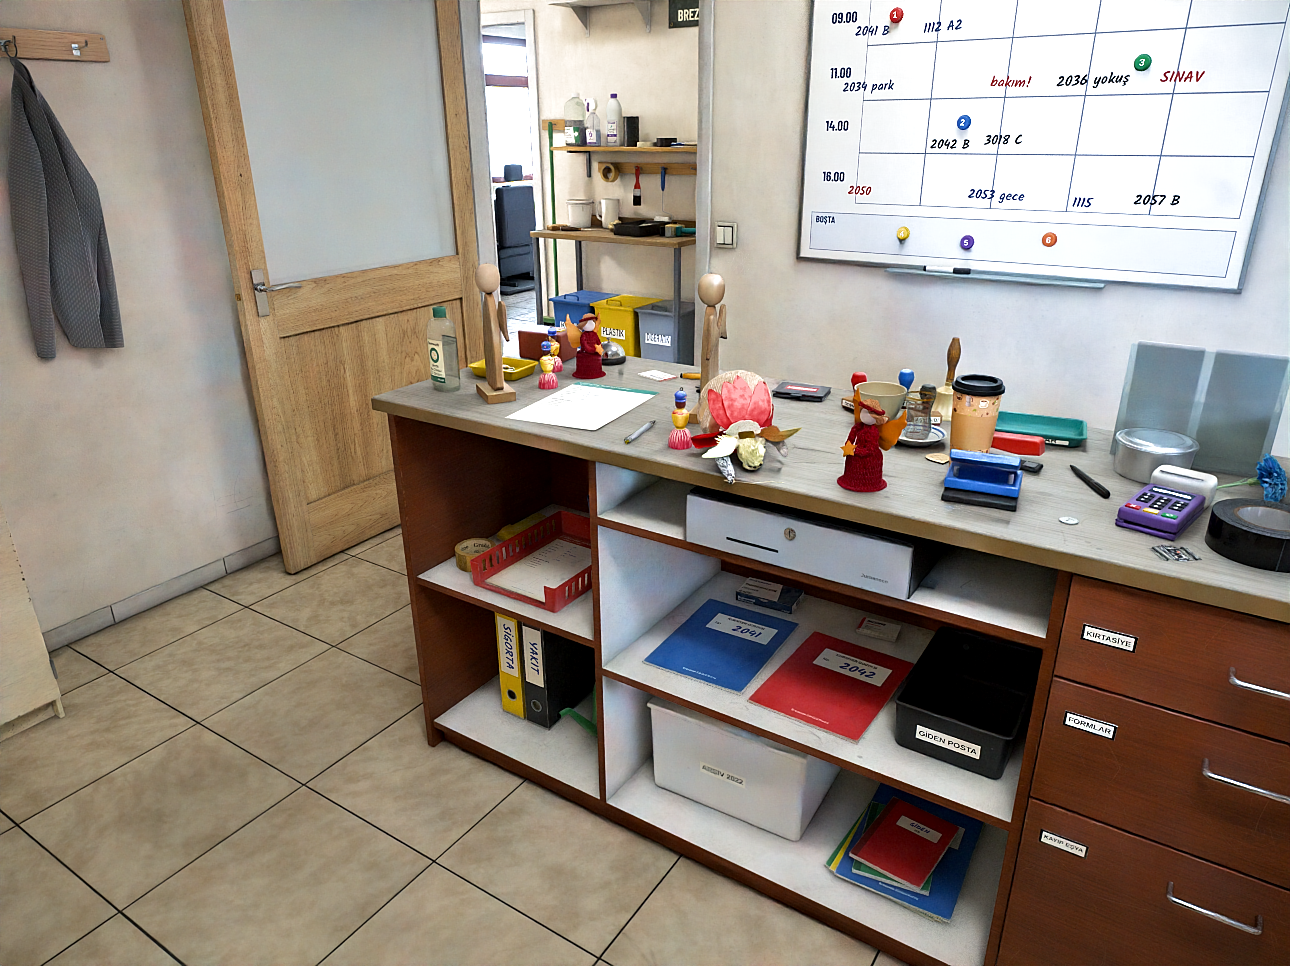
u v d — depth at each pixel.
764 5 2.681
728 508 1.538
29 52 2.369
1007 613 1.377
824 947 1.735
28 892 1.877
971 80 2.427
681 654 1.897
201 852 1.976
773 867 1.819
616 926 1.784
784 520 1.483
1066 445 1.601
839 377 2.934
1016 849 1.451
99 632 2.842
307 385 3.093
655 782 2.045
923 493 1.413
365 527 3.428
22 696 2.315
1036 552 1.244
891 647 1.924
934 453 1.574
